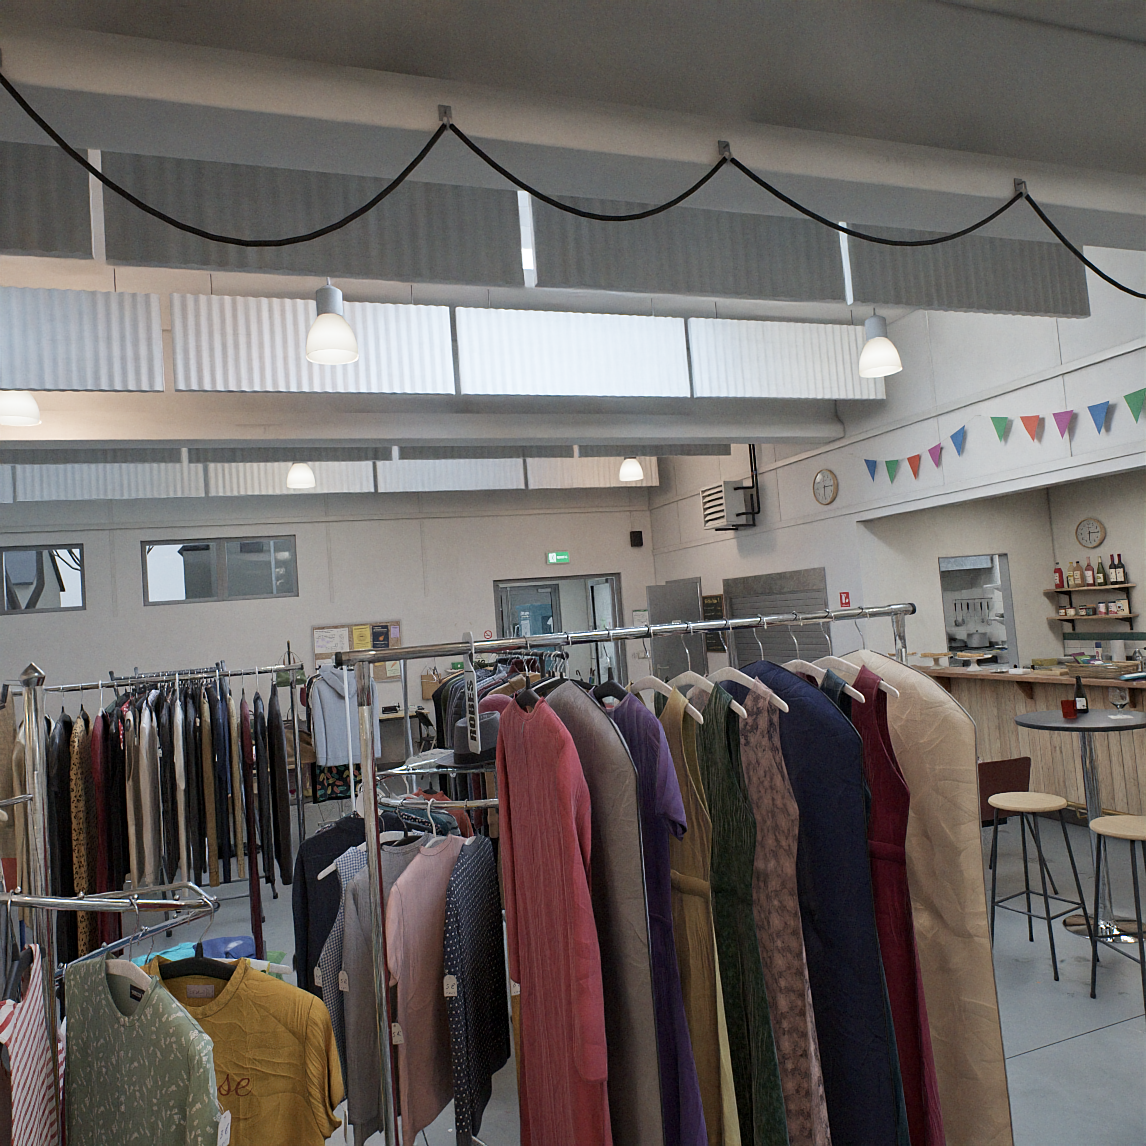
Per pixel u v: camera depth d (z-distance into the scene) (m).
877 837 1.757
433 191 4.020
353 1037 2.199
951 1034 1.728
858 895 1.567
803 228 4.726
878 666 1.862
